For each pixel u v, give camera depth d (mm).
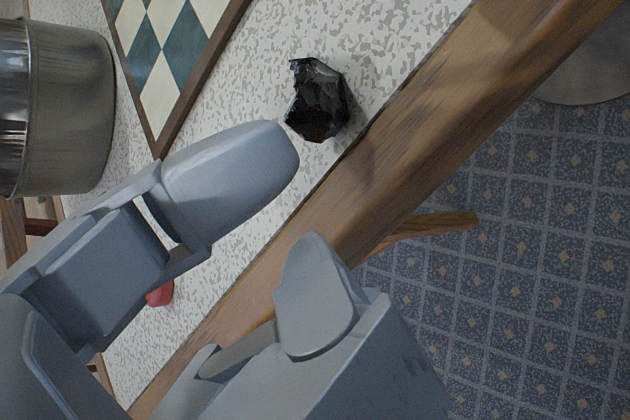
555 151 933
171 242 331
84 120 378
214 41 291
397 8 210
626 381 821
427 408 92
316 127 213
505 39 176
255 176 137
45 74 357
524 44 173
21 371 79
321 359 85
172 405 145
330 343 88
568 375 896
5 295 98
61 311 120
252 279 270
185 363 318
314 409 76
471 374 1035
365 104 220
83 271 115
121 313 120
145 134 347
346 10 229
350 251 240
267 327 159
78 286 113
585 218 891
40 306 123
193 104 315
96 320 115
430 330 1108
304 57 247
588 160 890
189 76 308
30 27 368
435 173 215
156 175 132
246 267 275
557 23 168
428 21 199
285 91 256
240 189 136
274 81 262
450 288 1078
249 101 276
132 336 374
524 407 951
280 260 255
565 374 900
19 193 379
